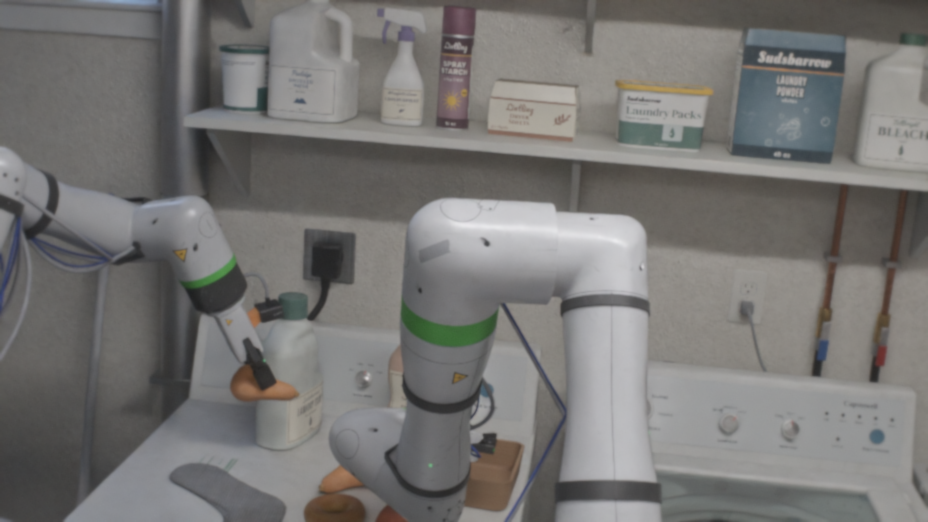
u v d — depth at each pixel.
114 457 2.640
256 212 2.454
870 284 2.324
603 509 1.238
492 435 1.928
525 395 2.291
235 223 2.466
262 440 2.131
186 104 2.310
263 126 2.117
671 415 2.230
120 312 2.550
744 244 2.337
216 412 2.293
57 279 2.551
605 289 1.315
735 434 2.213
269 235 2.463
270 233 2.461
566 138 2.133
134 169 2.466
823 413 2.204
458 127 2.176
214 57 2.385
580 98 2.174
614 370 1.292
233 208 2.458
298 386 2.118
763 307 2.363
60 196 1.765
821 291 2.340
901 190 2.238
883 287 2.322
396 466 1.569
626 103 2.103
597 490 1.244
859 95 2.238
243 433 2.199
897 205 2.279
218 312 1.926
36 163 2.492
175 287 2.404
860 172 2.017
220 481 1.972
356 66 2.219
